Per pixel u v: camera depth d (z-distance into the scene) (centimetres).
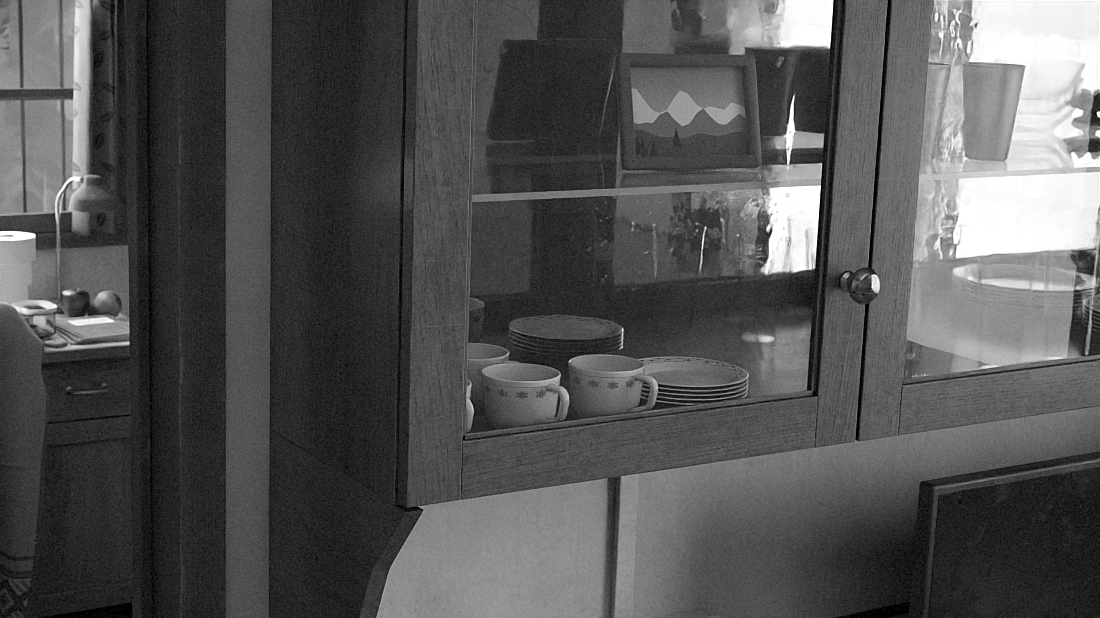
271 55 158.6
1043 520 196.1
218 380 161.0
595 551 188.6
